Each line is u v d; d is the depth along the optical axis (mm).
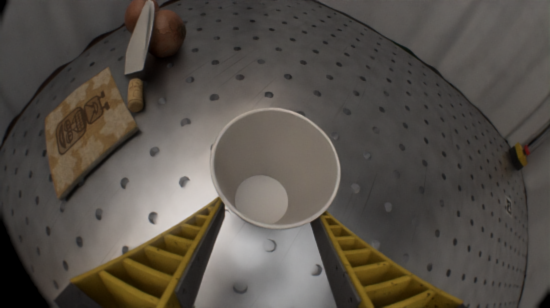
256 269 134
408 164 245
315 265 156
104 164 141
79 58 205
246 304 110
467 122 377
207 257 64
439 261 158
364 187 209
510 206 241
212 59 276
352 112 278
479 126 393
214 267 125
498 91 384
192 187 164
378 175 223
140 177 151
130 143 167
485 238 183
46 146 106
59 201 87
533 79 266
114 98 177
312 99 273
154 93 214
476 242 178
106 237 100
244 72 274
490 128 419
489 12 286
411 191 219
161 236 54
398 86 360
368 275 53
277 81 278
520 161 326
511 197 261
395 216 193
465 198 230
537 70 242
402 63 436
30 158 78
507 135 410
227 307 104
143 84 223
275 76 284
